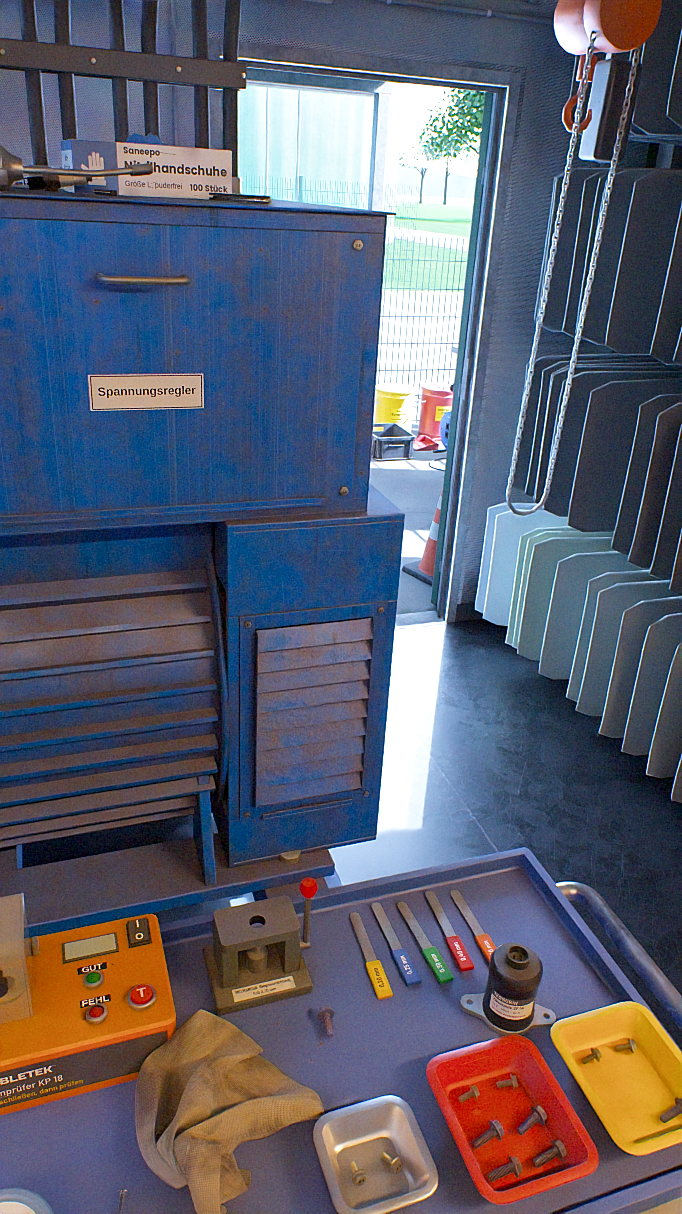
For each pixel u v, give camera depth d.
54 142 2.570
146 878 1.594
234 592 1.381
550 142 3.056
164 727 1.432
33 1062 0.815
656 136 2.577
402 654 3.521
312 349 1.273
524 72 2.926
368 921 1.080
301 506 1.368
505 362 3.364
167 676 1.440
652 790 2.788
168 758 1.501
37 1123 0.829
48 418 1.192
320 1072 0.892
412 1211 0.775
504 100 2.959
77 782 1.452
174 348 1.208
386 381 8.584
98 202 1.103
